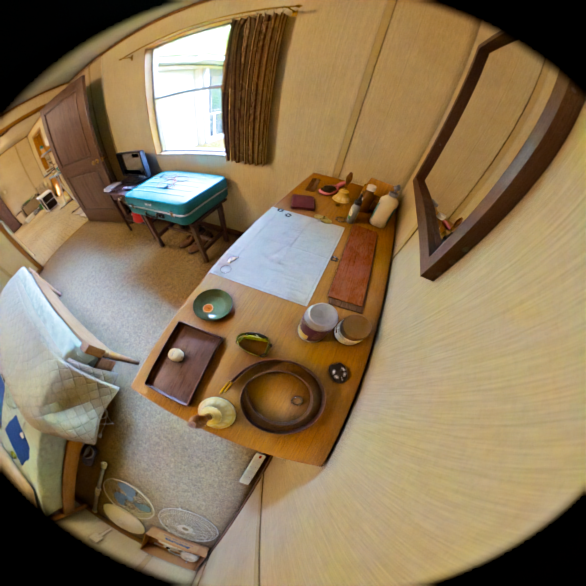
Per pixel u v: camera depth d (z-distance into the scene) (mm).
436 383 210
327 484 249
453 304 256
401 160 777
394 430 224
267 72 451
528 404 75
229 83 521
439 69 239
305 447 332
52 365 412
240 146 921
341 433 369
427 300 340
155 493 511
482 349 164
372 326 515
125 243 1569
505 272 167
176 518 399
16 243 695
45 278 1163
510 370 114
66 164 811
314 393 406
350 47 264
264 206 1378
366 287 571
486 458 74
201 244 1363
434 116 490
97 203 1415
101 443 619
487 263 205
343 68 395
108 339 1075
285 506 286
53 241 1444
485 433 96
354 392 416
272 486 491
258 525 264
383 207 667
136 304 1269
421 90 390
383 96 491
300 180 1097
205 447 839
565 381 52
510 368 115
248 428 343
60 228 1584
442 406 174
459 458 99
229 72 444
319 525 142
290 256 606
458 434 124
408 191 793
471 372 163
